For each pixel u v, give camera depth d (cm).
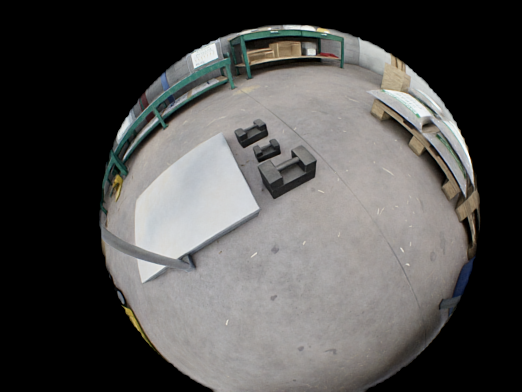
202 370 27.6
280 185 50.9
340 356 33.1
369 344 33.5
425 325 29.6
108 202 80.3
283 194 57.3
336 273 45.7
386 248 47.1
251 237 51.9
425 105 59.4
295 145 66.9
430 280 38.8
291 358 34.5
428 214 50.0
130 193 70.3
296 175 53.0
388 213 51.9
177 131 89.3
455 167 35.9
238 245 51.1
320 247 49.3
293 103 84.3
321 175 59.6
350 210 53.4
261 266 48.1
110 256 48.9
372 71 171.8
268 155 62.2
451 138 28.7
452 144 30.3
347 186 57.1
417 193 54.4
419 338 26.9
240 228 53.4
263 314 41.9
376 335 34.7
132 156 99.6
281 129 72.4
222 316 41.4
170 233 46.2
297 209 54.8
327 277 45.5
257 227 53.2
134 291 41.4
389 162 61.5
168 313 39.9
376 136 69.0
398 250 46.2
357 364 29.9
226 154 58.0
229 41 66.0
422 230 47.7
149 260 26.0
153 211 50.9
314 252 48.9
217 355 33.9
